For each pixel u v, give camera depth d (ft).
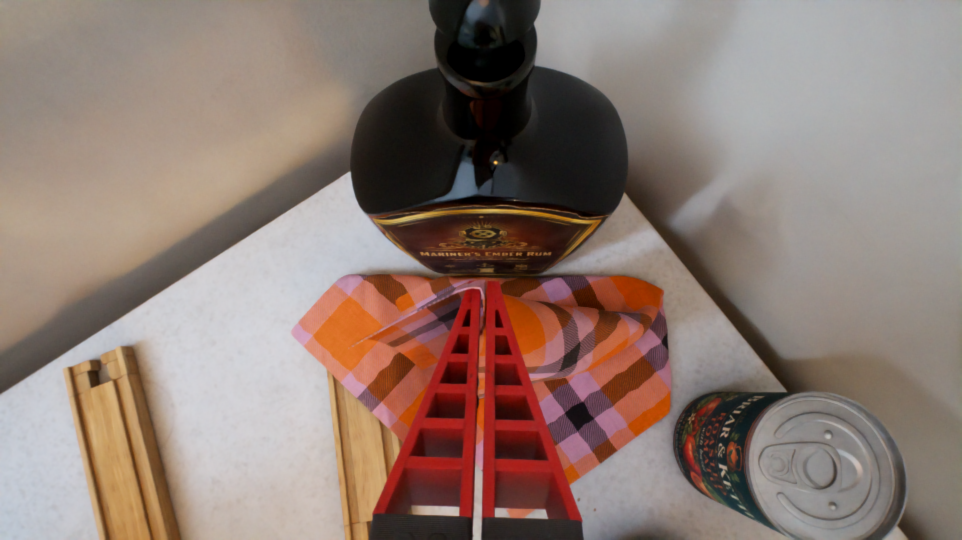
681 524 1.017
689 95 0.873
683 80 0.864
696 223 1.096
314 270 1.158
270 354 1.119
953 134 0.546
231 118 0.998
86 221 0.998
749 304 1.103
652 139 1.051
